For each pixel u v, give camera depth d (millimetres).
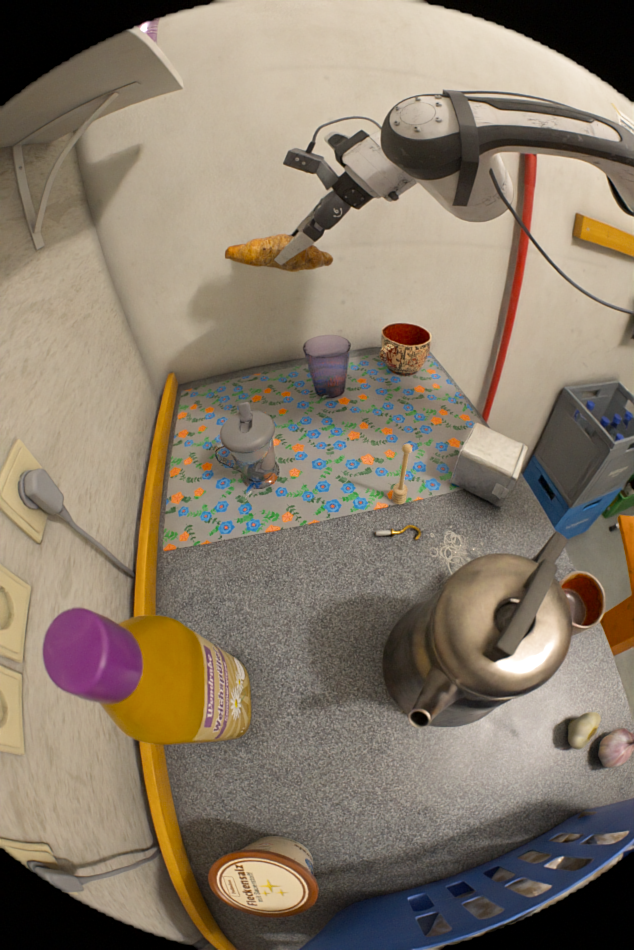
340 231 561
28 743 159
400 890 162
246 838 226
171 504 529
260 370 748
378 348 773
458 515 479
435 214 546
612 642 563
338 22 168
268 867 154
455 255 624
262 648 383
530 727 281
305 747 304
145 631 197
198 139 365
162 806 228
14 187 188
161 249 514
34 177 219
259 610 415
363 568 442
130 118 286
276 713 331
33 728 176
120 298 564
